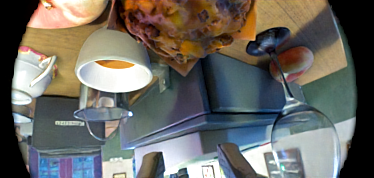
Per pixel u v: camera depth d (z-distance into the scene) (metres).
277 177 1.999
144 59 0.140
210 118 0.171
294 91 0.358
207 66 0.192
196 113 0.181
